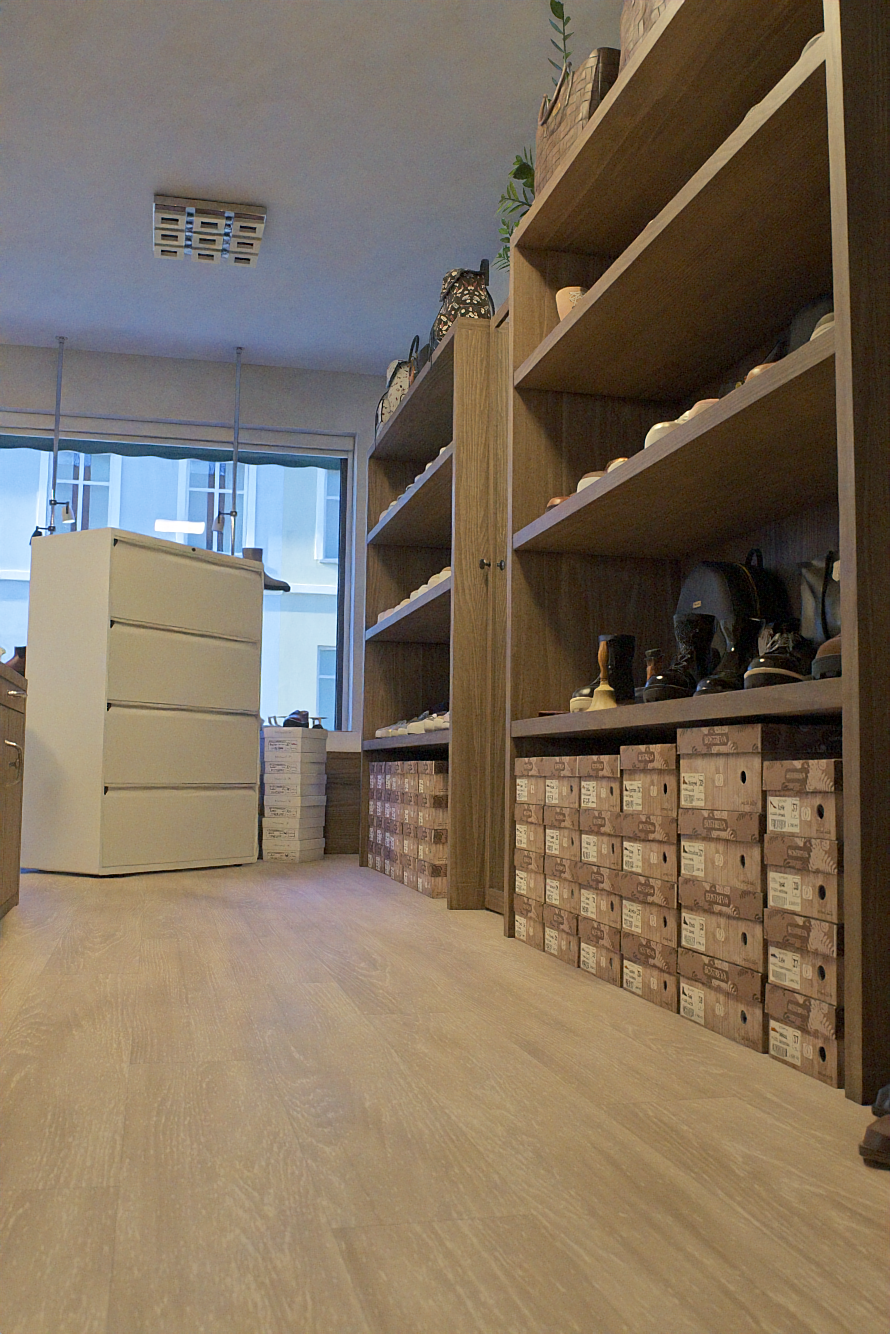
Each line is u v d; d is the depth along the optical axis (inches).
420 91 157.94
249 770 205.95
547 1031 76.39
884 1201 45.65
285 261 212.54
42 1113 56.06
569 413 126.03
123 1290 36.96
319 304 232.30
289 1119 56.09
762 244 89.88
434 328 163.64
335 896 157.59
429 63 151.46
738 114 99.59
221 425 267.09
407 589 212.86
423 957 106.58
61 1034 72.98
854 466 62.07
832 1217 43.99
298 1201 45.25
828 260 92.40
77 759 180.30
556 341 111.47
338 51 149.04
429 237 202.24
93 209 192.68
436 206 190.91
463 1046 71.89
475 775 145.85
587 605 124.74
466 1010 82.91
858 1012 59.88
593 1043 73.07
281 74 154.23
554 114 118.28
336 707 272.39
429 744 159.96
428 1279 38.32
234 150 173.82
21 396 255.01
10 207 191.89
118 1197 45.20
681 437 83.57
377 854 197.78
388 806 190.55
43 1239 40.86
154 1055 68.18
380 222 196.83
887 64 64.70
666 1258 40.19
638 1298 37.02
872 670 61.32
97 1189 46.01
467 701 146.37
